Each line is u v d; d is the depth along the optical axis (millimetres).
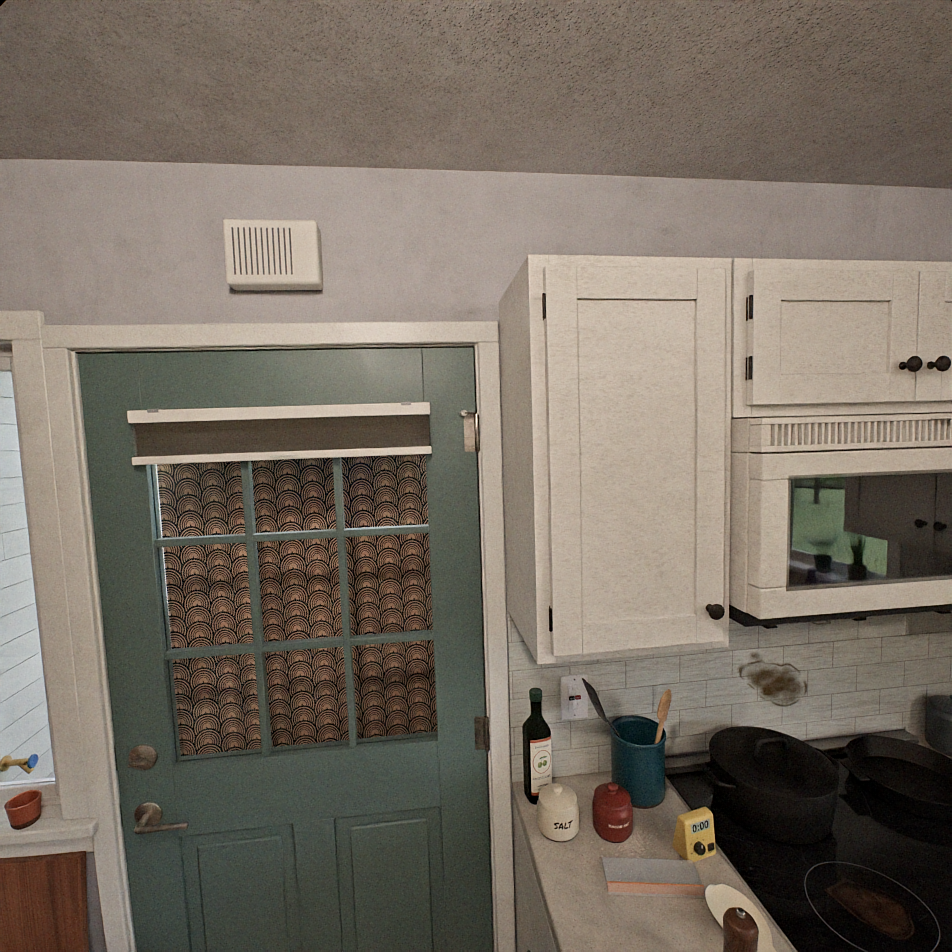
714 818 1142
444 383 1199
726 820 1135
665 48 809
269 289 1116
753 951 723
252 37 759
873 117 1005
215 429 1127
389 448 1162
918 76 883
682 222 1236
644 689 1315
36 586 1164
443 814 1285
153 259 1095
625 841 1091
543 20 747
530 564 975
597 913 929
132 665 1161
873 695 1404
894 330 965
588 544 930
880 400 973
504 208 1180
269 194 1113
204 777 1202
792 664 1364
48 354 1068
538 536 930
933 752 1277
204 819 1210
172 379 1123
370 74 845
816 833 1055
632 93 914
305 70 830
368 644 1235
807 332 951
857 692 1396
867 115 999
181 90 866
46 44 746
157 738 1181
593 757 1312
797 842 1057
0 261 1058
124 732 1171
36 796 1168
